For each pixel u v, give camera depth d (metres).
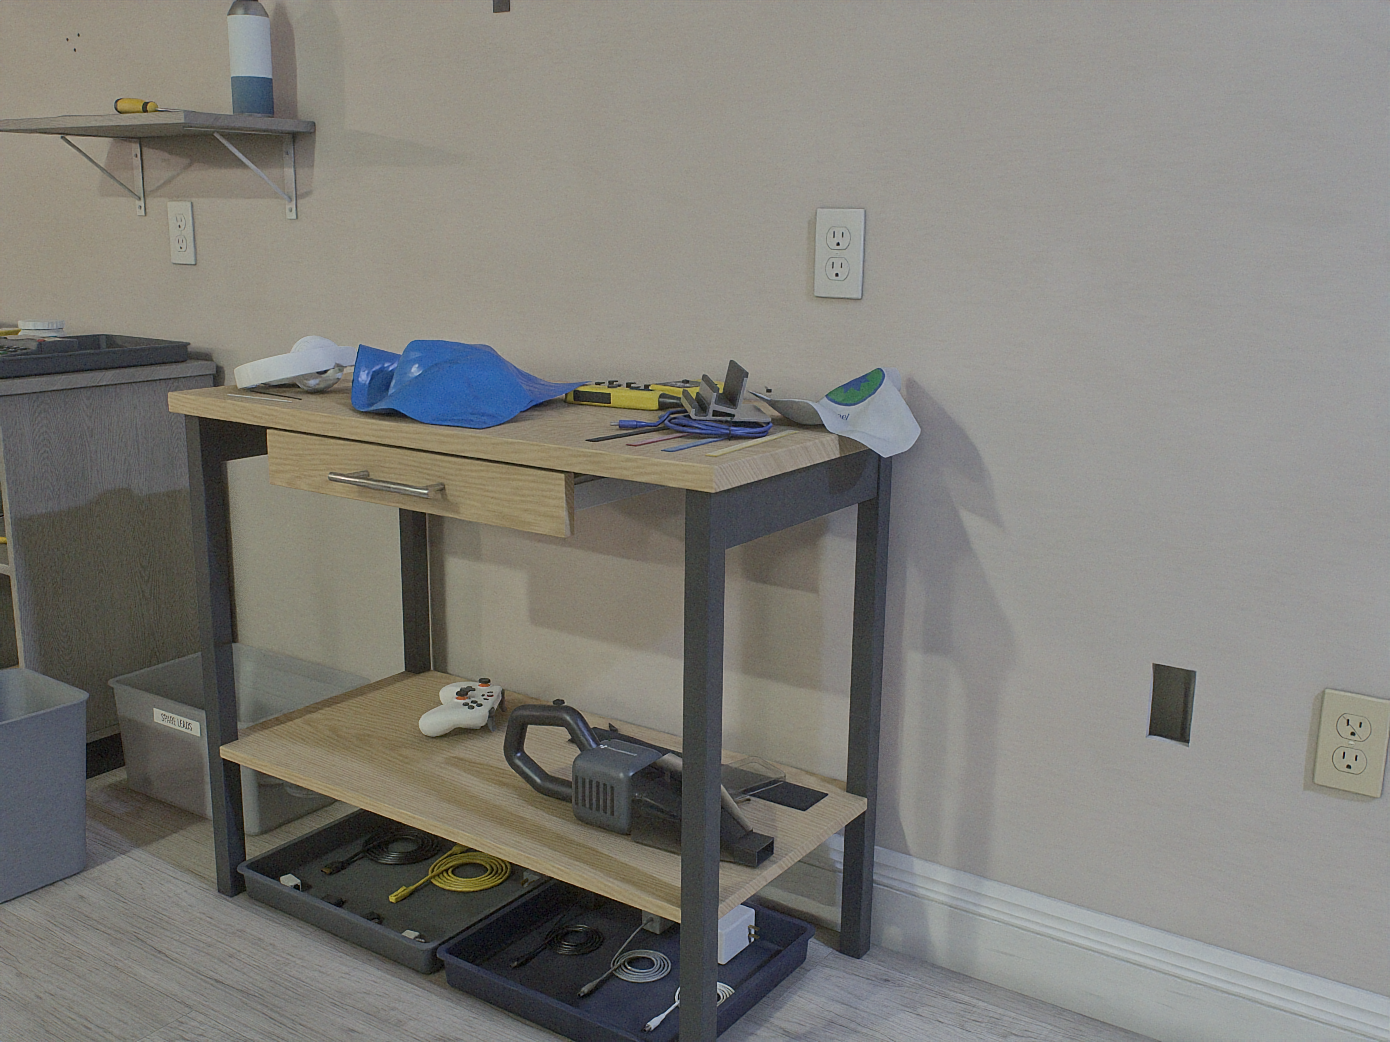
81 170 2.670
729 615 1.975
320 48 2.241
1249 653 1.568
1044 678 1.716
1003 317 1.663
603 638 2.119
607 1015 1.730
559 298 2.050
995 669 1.752
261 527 2.549
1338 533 1.492
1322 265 1.454
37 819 2.008
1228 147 1.486
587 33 1.936
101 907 1.985
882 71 1.696
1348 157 1.422
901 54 1.678
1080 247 1.595
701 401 1.597
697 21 1.832
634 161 1.929
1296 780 1.563
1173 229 1.533
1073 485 1.651
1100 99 1.553
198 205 2.488
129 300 2.656
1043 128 1.595
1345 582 1.496
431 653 2.347
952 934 1.841
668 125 1.887
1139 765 1.666
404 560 2.247
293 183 2.329
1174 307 1.547
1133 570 1.628
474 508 1.578
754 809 1.779
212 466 1.887
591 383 2.044
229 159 2.417
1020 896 1.784
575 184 1.995
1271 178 1.467
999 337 1.671
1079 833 1.726
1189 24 1.486
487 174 2.087
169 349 2.458
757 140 1.812
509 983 1.714
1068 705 1.704
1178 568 1.597
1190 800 1.638
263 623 2.597
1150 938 1.691
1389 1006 1.544
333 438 1.700
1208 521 1.568
